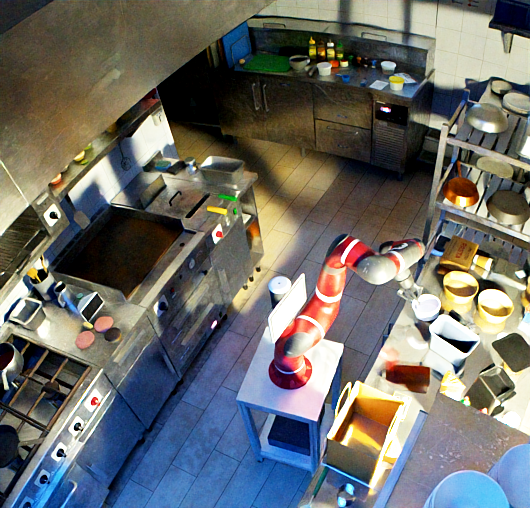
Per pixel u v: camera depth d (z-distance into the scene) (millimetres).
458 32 2438
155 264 2466
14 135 1008
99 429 2564
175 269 2415
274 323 1747
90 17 937
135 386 2673
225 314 3301
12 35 812
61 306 2489
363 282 3247
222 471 3005
